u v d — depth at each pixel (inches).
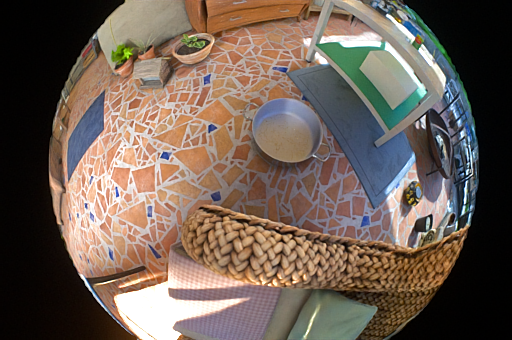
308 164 43.12
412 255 9.73
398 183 43.96
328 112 47.40
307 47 55.54
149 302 28.72
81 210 32.22
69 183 33.18
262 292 18.35
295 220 39.50
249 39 54.49
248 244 13.57
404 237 39.47
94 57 51.29
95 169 37.43
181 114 44.28
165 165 40.34
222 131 43.69
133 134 41.77
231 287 18.26
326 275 14.08
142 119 43.18
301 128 45.10
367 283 12.65
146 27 38.30
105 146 39.85
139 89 46.06
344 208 40.90
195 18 40.37
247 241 13.62
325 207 40.73
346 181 42.74
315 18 65.26
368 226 40.04
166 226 36.57
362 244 16.18
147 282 31.14
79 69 42.95
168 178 39.65
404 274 8.75
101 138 40.41
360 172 43.48
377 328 8.32
